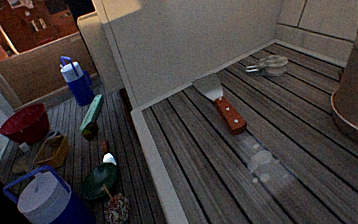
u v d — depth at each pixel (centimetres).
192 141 37.8
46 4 443.3
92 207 83.8
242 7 52.7
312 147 31.2
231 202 27.8
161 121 44.3
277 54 54.4
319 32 49.8
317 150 30.7
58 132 119.8
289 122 36.0
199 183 31.0
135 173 92.0
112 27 40.5
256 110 40.1
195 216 27.4
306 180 27.7
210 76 52.0
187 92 50.5
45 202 57.2
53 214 59.8
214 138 37.1
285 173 29.1
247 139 35.2
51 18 464.0
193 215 27.6
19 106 148.0
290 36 57.8
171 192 31.3
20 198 59.8
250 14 55.0
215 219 26.6
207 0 47.3
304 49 53.9
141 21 42.6
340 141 30.9
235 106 42.5
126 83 47.4
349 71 28.2
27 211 55.7
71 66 137.7
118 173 94.2
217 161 33.2
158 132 41.8
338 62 46.4
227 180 30.3
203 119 41.7
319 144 31.4
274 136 34.4
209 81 50.3
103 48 58.2
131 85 48.3
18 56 135.5
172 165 34.7
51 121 143.3
